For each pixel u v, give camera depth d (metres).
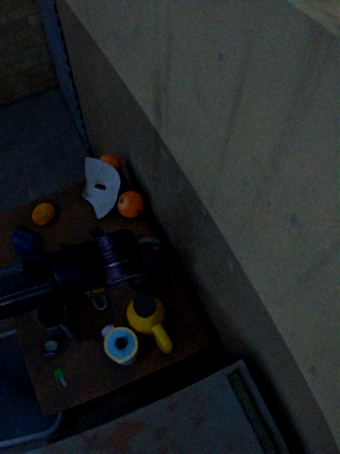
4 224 1.020
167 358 0.818
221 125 0.418
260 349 0.588
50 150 2.184
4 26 1.882
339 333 0.329
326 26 0.197
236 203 0.468
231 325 0.708
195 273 0.834
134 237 0.495
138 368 0.809
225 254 0.587
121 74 0.757
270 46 0.265
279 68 0.268
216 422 0.546
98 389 0.787
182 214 0.746
